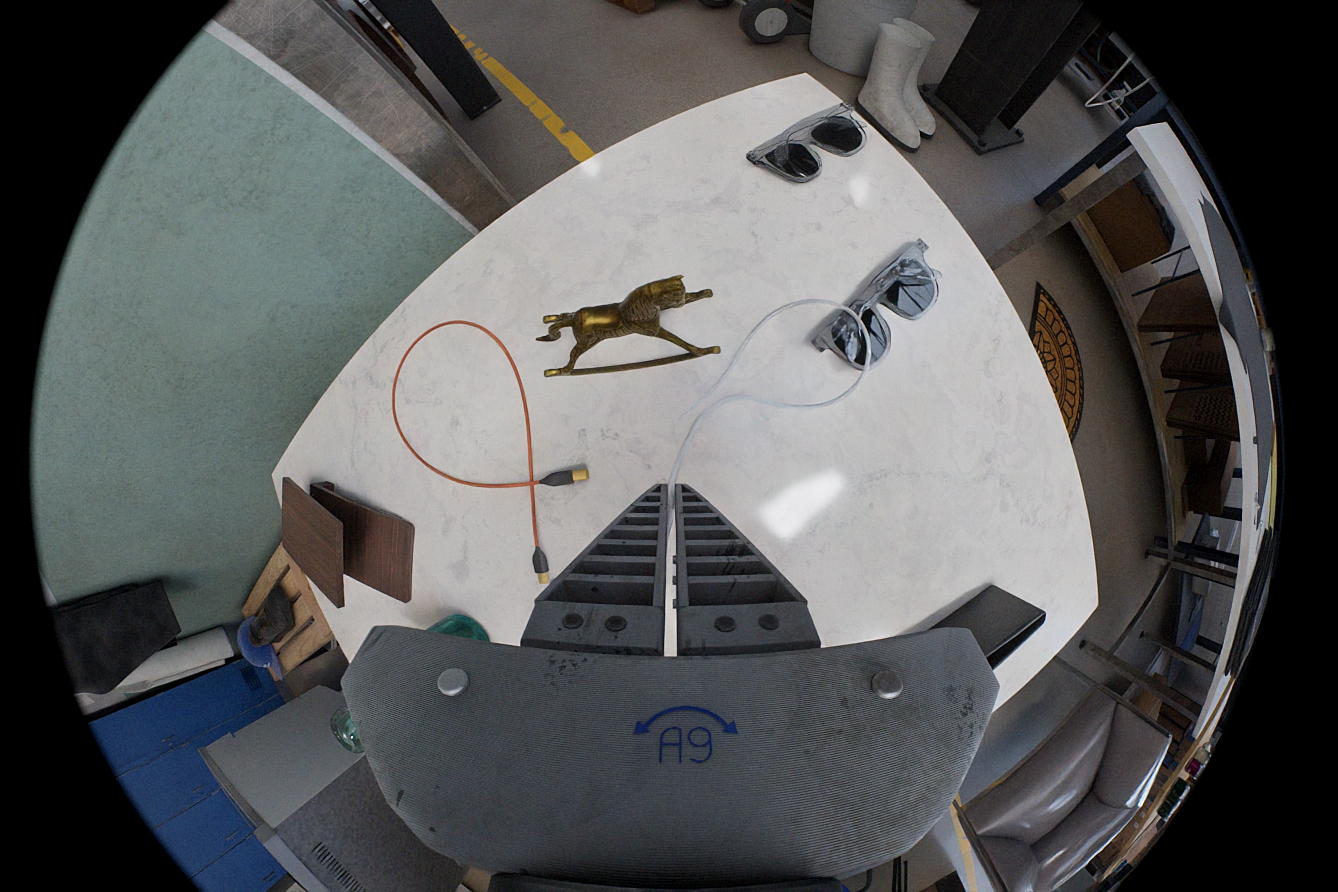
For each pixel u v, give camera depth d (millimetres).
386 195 262
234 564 569
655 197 269
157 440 194
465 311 295
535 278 285
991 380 236
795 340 260
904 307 243
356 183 223
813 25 704
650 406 276
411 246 350
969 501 242
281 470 346
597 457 282
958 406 242
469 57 749
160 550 280
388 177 244
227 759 396
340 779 604
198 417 251
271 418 388
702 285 267
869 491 255
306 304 298
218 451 323
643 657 60
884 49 522
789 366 261
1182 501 499
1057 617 224
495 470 294
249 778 389
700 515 125
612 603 92
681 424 273
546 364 286
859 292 251
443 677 50
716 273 266
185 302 145
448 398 299
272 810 335
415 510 308
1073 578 221
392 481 312
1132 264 473
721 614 76
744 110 254
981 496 240
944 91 701
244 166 111
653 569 98
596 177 276
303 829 368
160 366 153
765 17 721
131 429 140
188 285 138
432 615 311
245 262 186
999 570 238
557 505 288
